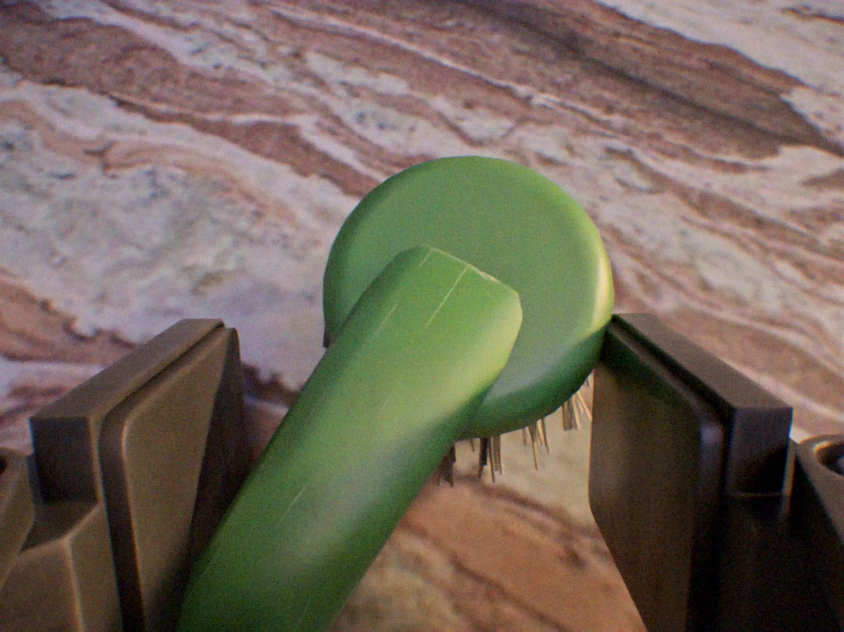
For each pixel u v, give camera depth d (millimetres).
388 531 75
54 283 132
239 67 156
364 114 148
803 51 152
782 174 138
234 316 128
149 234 136
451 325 84
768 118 144
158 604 65
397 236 92
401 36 158
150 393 65
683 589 63
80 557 54
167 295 130
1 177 144
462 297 87
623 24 158
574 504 111
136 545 60
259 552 71
